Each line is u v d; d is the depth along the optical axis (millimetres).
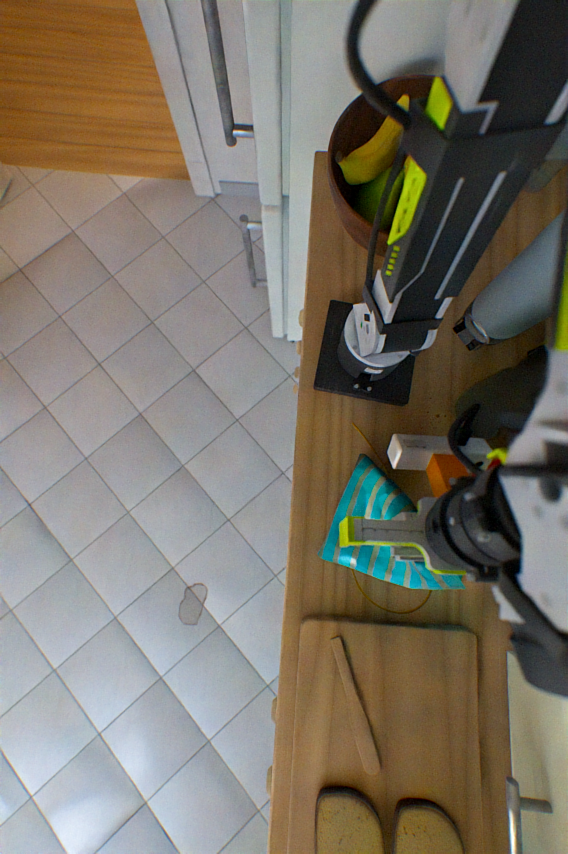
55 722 1273
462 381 500
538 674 164
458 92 179
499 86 172
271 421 1409
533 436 142
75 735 1267
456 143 187
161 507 1368
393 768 421
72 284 1490
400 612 459
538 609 150
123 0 1663
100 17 1653
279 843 429
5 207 1537
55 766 1256
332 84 497
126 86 1609
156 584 1331
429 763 422
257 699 1277
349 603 463
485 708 446
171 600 1323
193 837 1225
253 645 1301
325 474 485
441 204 219
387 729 427
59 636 1310
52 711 1278
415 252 251
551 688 158
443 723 427
